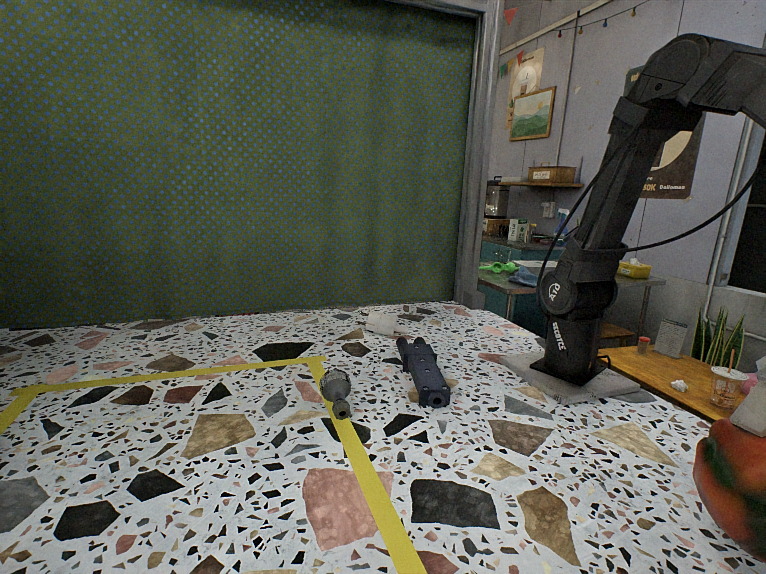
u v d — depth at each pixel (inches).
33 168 26.34
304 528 12.81
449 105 35.07
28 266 27.67
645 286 89.34
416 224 36.85
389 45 32.42
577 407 20.64
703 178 84.30
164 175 28.82
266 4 28.74
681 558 12.24
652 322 96.28
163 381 21.72
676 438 18.30
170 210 29.49
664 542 12.78
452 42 33.89
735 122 78.43
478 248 37.10
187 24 27.58
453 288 39.73
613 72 103.51
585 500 14.41
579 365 22.58
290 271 34.01
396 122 33.84
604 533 13.04
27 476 14.57
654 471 16.06
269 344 27.18
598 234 20.35
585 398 21.14
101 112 26.81
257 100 29.94
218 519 13.03
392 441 17.34
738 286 109.78
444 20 33.24
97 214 28.19
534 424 18.99
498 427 18.64
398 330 29.37
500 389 22.20
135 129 27.97
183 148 29.18
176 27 27.34
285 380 22.32
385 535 12.65
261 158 31.03
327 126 32.08
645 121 16.96
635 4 97.05
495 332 31.06
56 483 14.29
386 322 29.03
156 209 29.32
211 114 29.25
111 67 26.53
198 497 13.90
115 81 26.80
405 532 12.79
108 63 26.40
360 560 11.79
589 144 111.59
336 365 24.40
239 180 30.84
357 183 33.96
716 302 82.92
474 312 35.90
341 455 16.32
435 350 27.20
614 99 103.56
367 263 35.99
